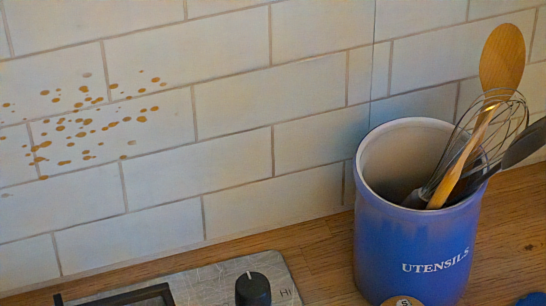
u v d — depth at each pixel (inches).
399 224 44.86
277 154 49.08
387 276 47.21
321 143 49.42
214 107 46.23
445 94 49.67
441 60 48.24
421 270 46.47
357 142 50.04
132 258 50.72
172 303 48.26
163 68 44.13
